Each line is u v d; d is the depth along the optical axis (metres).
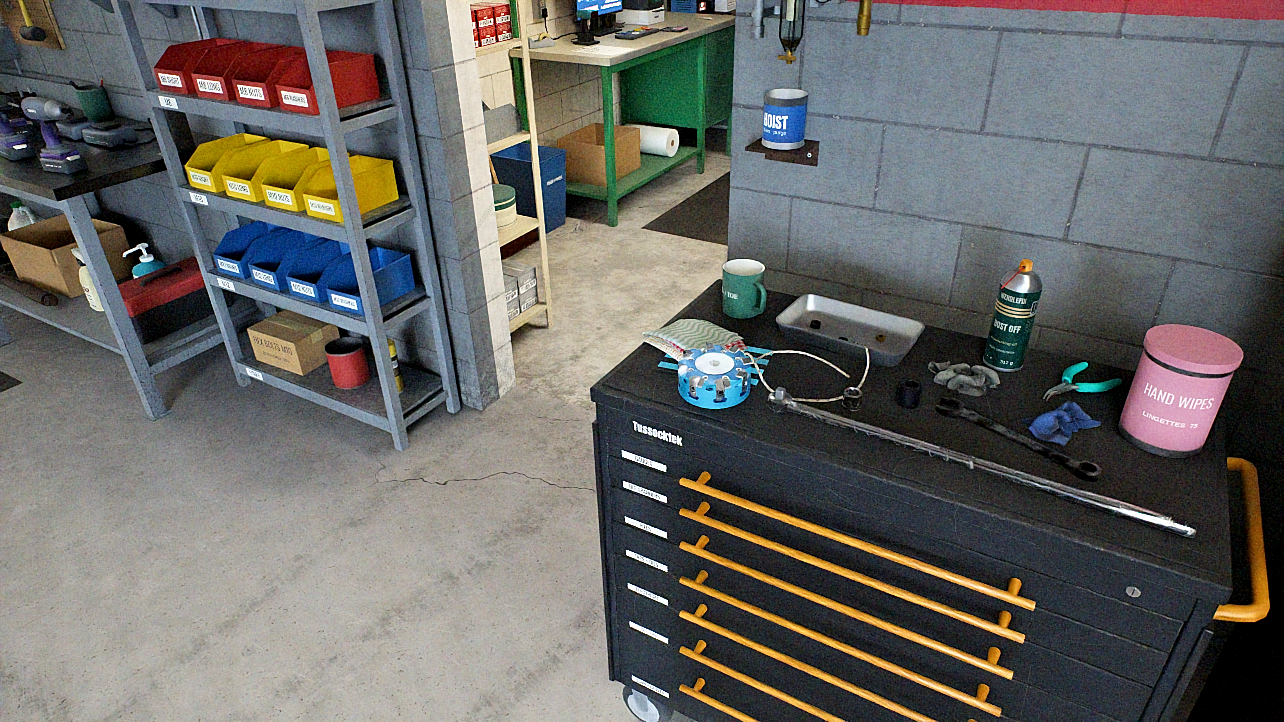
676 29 4.736
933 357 1.438
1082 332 1.752
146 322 3.000
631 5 4.963
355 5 2.200
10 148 2.744
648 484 1.424
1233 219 1.517
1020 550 1.096
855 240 1.926
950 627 1.219
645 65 5.250
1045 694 1.184
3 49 3.488
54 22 3.268
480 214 2.710
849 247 1.942
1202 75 1.443
